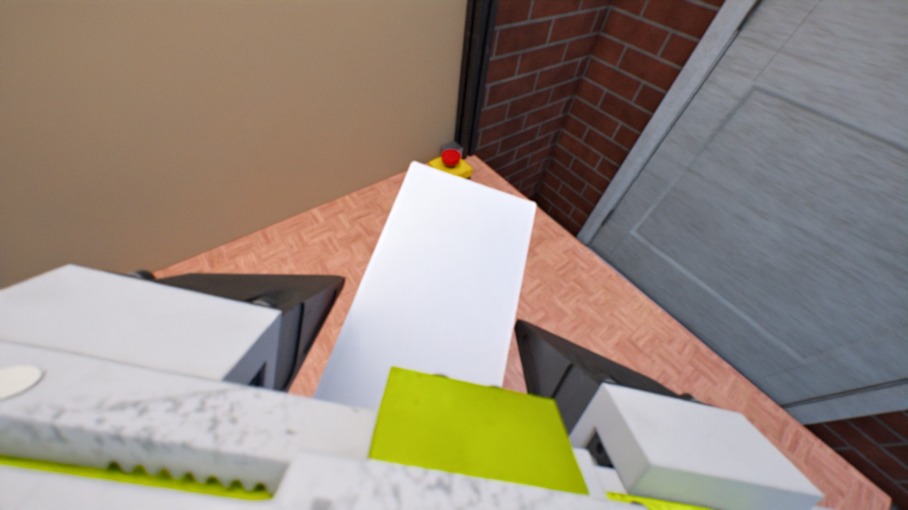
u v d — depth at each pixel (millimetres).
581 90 1233
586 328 510
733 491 64
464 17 547
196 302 63
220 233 534
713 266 1137
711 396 460
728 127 929
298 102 471
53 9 285
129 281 63
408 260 130
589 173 1370
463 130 697
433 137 697
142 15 320
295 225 592
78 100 332
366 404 108
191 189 459
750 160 922
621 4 1000
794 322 1012
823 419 1047
